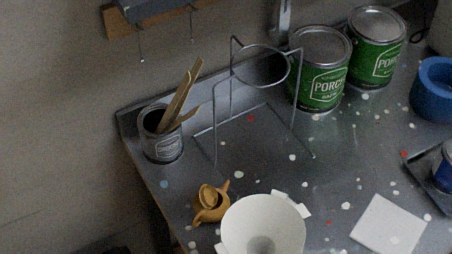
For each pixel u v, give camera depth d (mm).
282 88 1584
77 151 1450
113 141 1498
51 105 1283
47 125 1323
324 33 1460
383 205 1336
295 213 1066
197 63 1294
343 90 1580
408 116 1521
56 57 1188
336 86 1449
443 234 1289
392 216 1318
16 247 1615
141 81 1386
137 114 1438
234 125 1500
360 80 1553
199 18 1329
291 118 1447
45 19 1100
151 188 1376
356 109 1536
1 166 1338
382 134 1481
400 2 1697
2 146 1291
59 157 1430
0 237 1539
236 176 1399
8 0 1020
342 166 1416
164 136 1321
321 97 1465
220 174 1394
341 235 1293
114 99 1382
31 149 1353
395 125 1500
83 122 1383
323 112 1519
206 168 1414
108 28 1181
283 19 1394
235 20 1399
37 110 1271
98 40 1217
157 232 1864
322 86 1432
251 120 1511
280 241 1092
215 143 1326
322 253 1265
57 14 1108
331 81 1422
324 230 1302
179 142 1384
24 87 1200
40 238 1646
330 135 1479
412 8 1742
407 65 1646
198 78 1491
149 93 1434
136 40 1277
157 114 1417
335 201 1352
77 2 1112
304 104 1499
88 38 1198
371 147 1454
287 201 1076
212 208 1333
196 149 1451
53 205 1563
